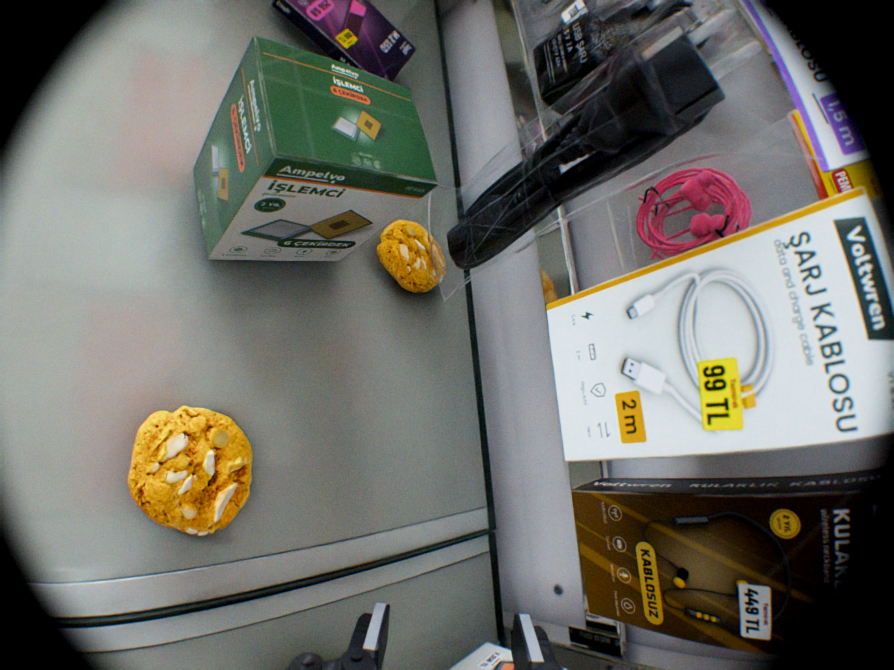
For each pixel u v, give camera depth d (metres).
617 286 0.165
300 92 0.172
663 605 0.173
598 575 0.203
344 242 0.266
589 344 0.172
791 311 0.115
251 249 0.240
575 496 0.216
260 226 0.213
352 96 0.192
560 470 0.346
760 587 0.140
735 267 0.130
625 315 0.161
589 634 0.283
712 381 0.132
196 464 0.202
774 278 0.120
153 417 0.197
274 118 0.160
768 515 0.140
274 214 0.204
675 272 0.146
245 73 0.170
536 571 0.352
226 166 0.197
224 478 0.209
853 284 0.101
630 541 0.189
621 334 0.161
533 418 0.372
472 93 0.476
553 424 0.355
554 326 0.188
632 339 0.157
